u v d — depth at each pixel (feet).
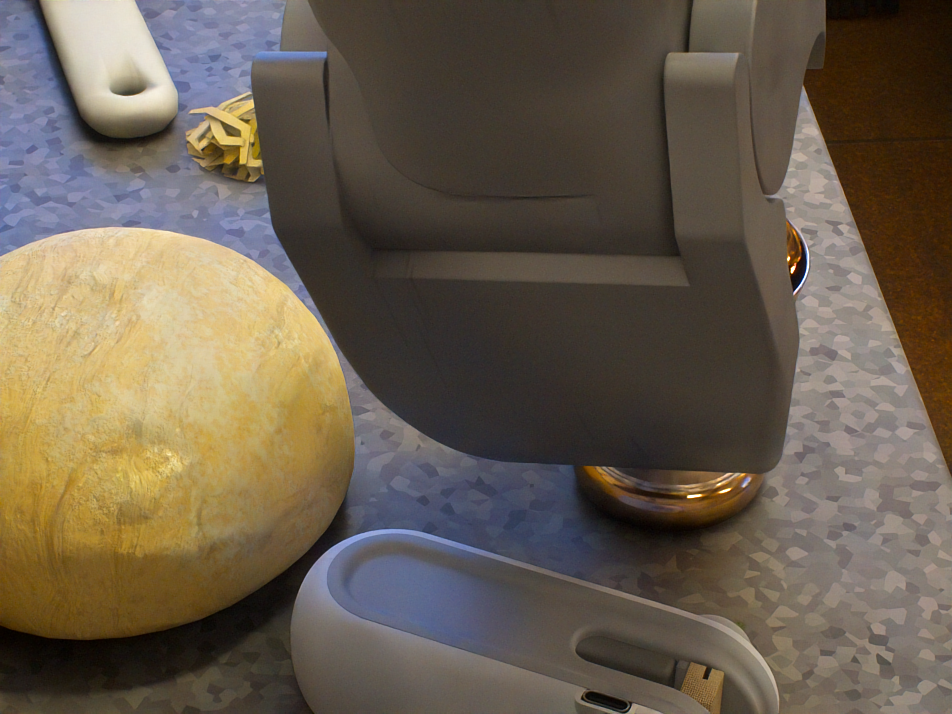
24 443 1.768
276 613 1.864
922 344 6.997
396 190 1.508
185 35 2.475
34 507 1.760
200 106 2.379
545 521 1.948
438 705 1.691
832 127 7.817
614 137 1.439
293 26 1.536
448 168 1.476
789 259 1.904
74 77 2.361
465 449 1.753
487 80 1.402
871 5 8.352
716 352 1.561
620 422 1.655
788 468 2.003
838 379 2.090
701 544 1.932
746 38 1.460
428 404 1.677
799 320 2.149
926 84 8.018
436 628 1.706
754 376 1.576
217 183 2.283
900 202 7.517
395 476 1.984
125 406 1.788
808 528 1.949
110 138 2.335
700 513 1.927
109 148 2.322
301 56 1.493
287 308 1.912
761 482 1.964
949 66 8.103
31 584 1.773
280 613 1.864
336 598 1.720
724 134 1.433
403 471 1.989
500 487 1.977
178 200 2.262
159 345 1.828
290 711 1.789
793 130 1.579
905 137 7.784
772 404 1.601
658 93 1.438
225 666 1.821
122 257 1.897
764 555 1.925
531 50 1.386
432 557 1.758
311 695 1.742
